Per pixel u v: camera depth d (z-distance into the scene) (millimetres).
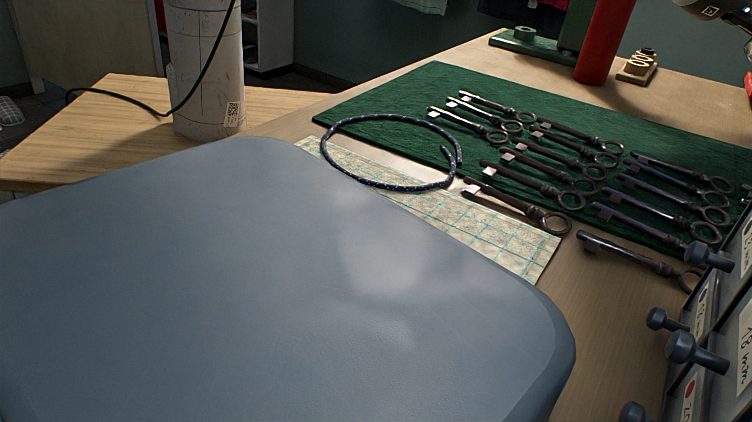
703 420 221
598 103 751
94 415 193
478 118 638
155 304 244
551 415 286
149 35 1818
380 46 2816
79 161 592
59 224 286
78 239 277
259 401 206
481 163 508
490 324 258
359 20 2822
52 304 237
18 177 551
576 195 486
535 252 409
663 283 400
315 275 274
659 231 437
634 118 700
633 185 506
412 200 456
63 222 288
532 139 601
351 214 327
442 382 224
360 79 2993
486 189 474
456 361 235
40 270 254
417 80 734
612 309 367
